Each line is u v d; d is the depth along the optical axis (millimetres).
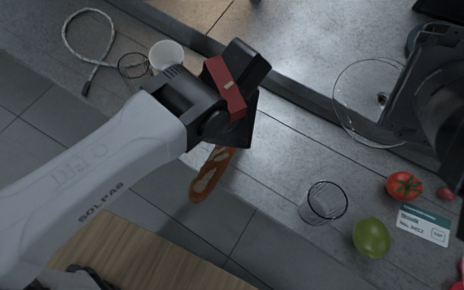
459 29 256
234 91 343
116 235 662
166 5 754
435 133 194
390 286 560
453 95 201
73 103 1690
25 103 1690
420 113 240
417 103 253
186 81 309
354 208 612
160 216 1445
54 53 762
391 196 621
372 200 618
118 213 1453
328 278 1339
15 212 231
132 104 288
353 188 628
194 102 297
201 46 785
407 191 582
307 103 724
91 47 774
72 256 648
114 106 708
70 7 824
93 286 466
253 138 673
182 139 296
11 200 235
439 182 632
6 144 1598
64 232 257
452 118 187
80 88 727
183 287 621
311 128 682
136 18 871
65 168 250
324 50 697
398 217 605
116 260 643
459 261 575
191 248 1388
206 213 1447
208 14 743
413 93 275
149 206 1464
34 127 1636
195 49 813
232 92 342
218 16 740
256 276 1342
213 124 317
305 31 719
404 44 699
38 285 316
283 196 619
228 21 734
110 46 770
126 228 667
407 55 687
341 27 721
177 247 650
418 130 289
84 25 801
